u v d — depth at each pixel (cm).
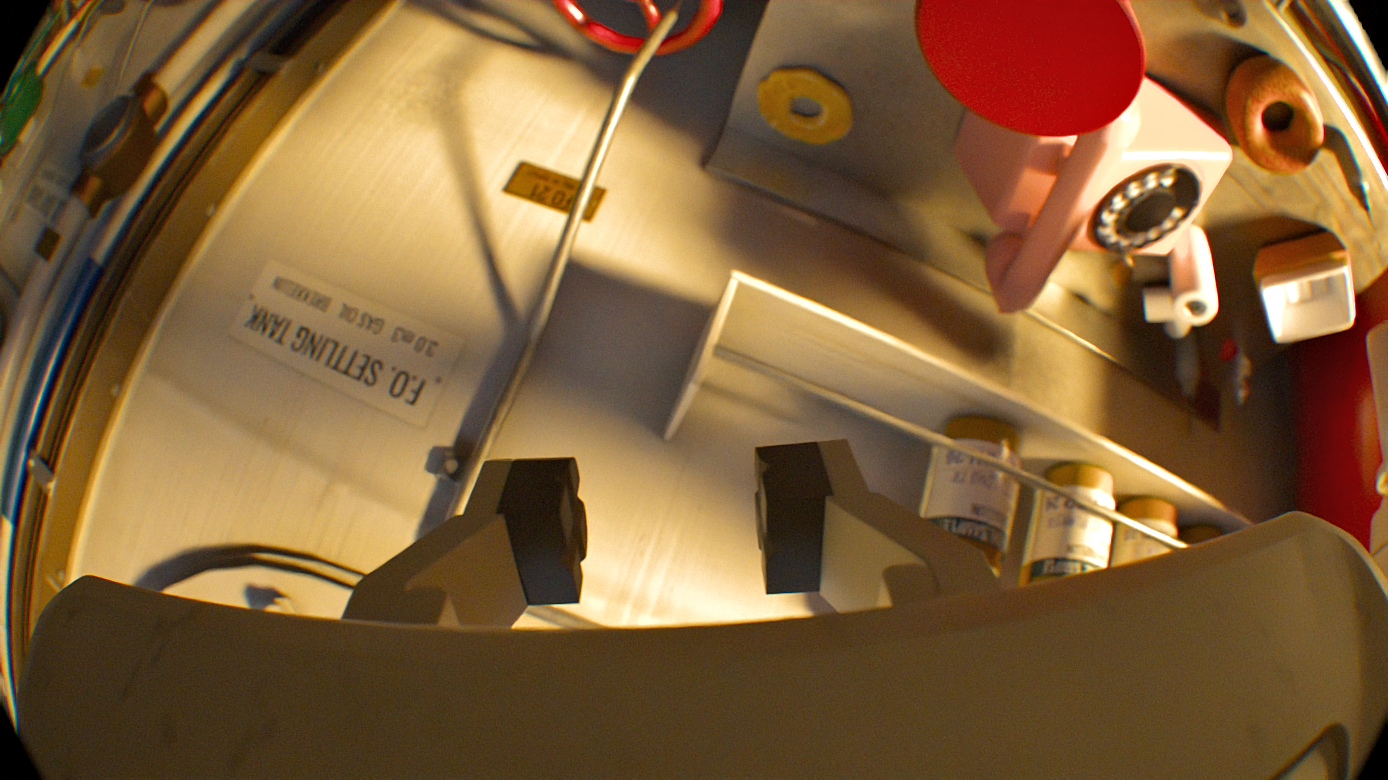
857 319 54.1
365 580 8.1
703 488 47.1
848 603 9.8
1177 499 44.9
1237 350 52.2
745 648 6.1
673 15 43.7
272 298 45.2
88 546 34.7
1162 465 56.2
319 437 42.9
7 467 32.8
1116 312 59.0
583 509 11.6
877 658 5.8
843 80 48.7
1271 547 5.9
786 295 41.1
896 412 48.8
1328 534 5.6
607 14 61.5
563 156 54.3
